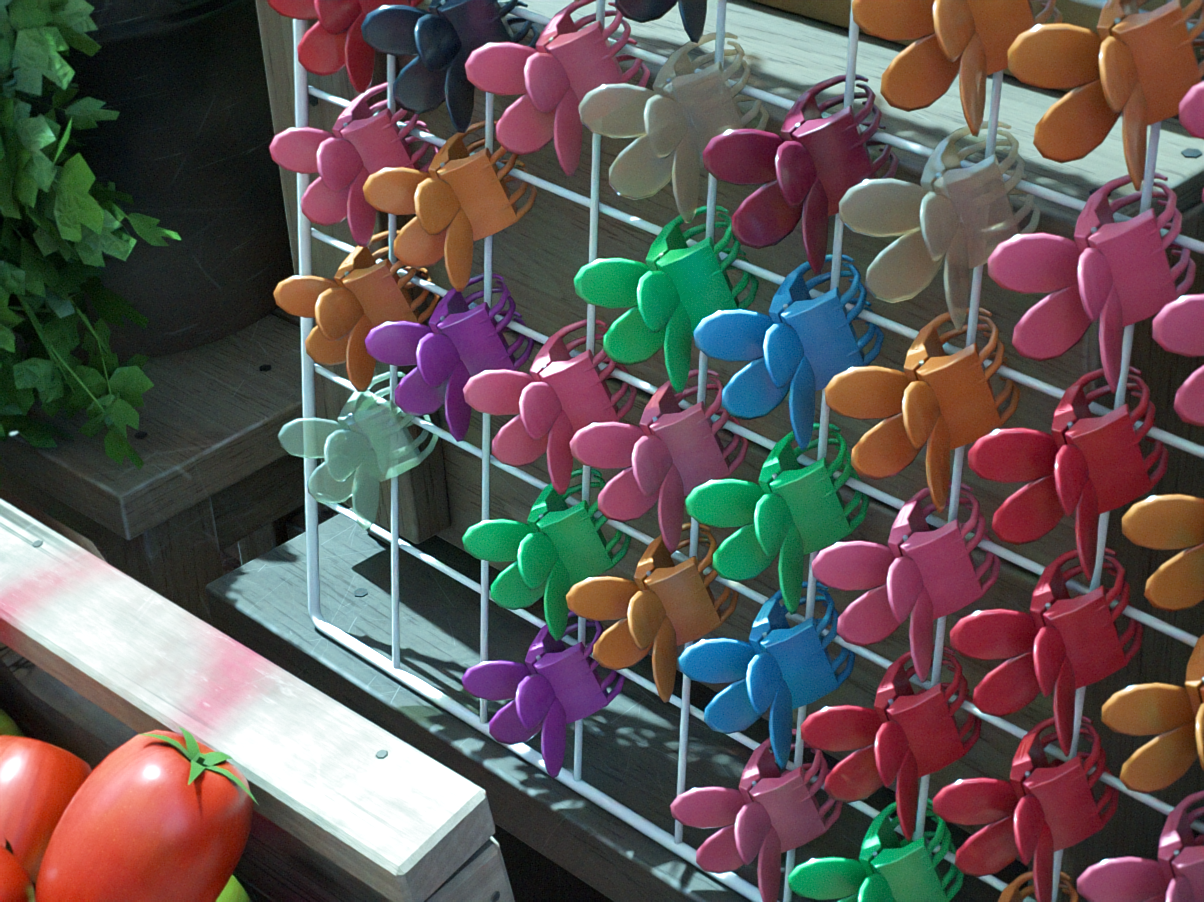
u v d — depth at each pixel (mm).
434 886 753
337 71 842
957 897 827
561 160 751
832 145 690
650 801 880
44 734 980
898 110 749
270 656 995
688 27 697
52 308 1009
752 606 859
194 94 1091
